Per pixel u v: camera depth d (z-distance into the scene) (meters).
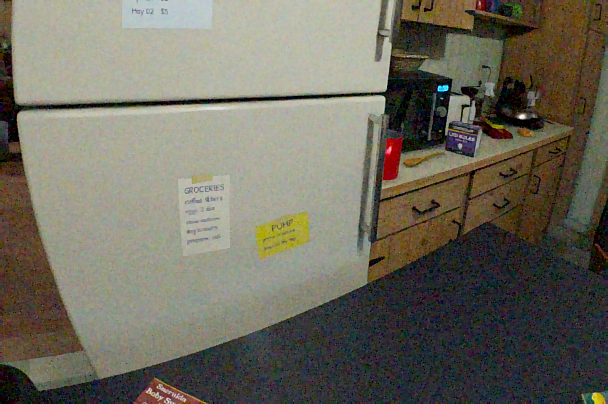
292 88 0.676
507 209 1.666
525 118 1.874
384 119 0.788
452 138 1.372
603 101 2.370
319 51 0.703
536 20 2.208
